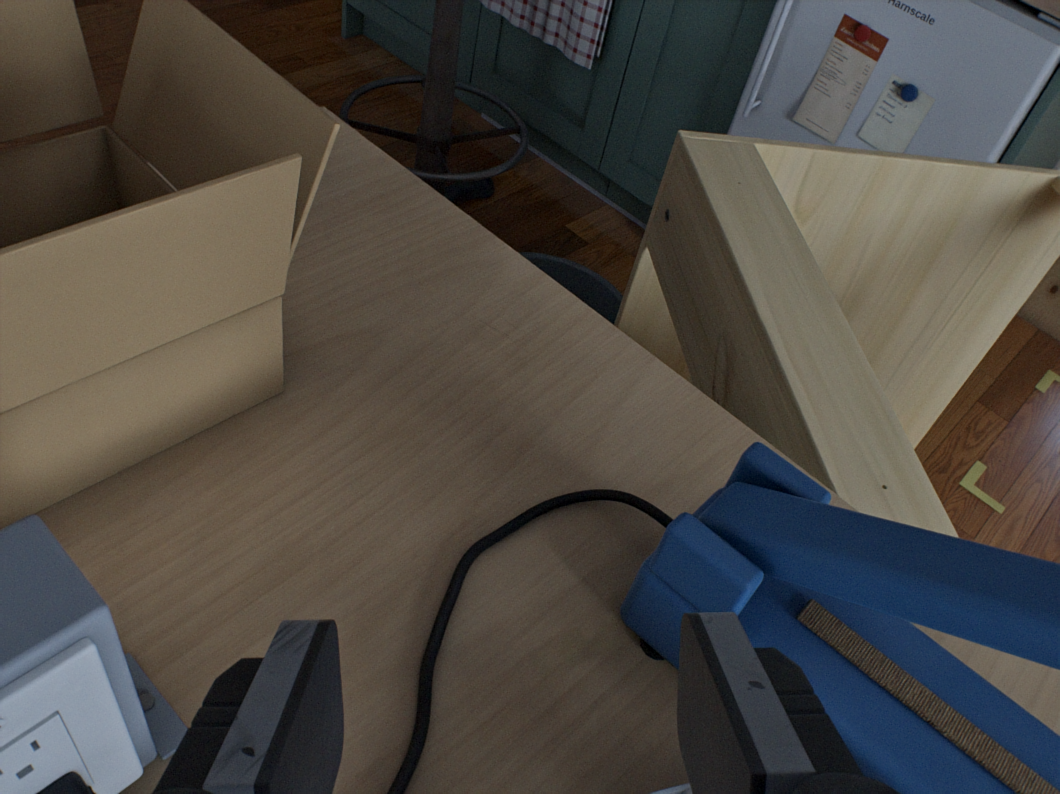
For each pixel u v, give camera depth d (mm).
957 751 387
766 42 1720
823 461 700
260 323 478
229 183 379
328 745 118
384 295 602
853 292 1220
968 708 403
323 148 443
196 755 99
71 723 304
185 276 406
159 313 413
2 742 281
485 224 2175
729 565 388
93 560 436
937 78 1534
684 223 985
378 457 511
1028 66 1429
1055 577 333
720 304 889
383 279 613
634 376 594
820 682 398
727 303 873
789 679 114
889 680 402
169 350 443
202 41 486
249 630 427
